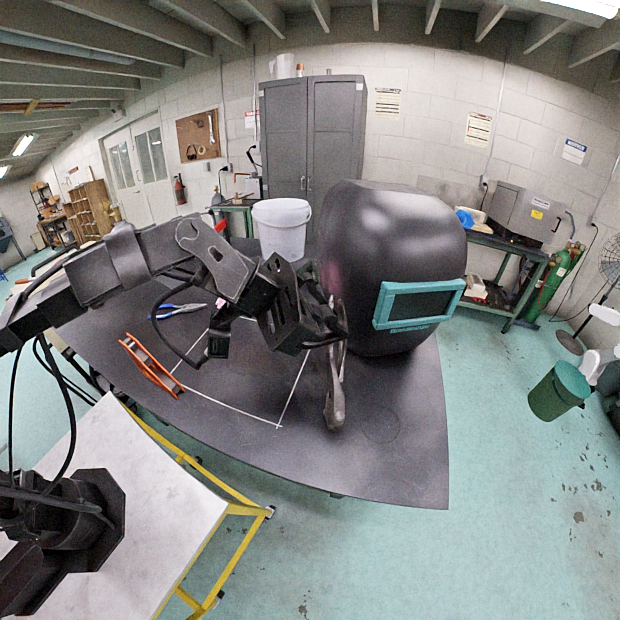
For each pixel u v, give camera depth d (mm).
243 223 2463
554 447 777
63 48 574
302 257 776
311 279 277
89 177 2606
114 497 255
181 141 1968
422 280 281
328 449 287
